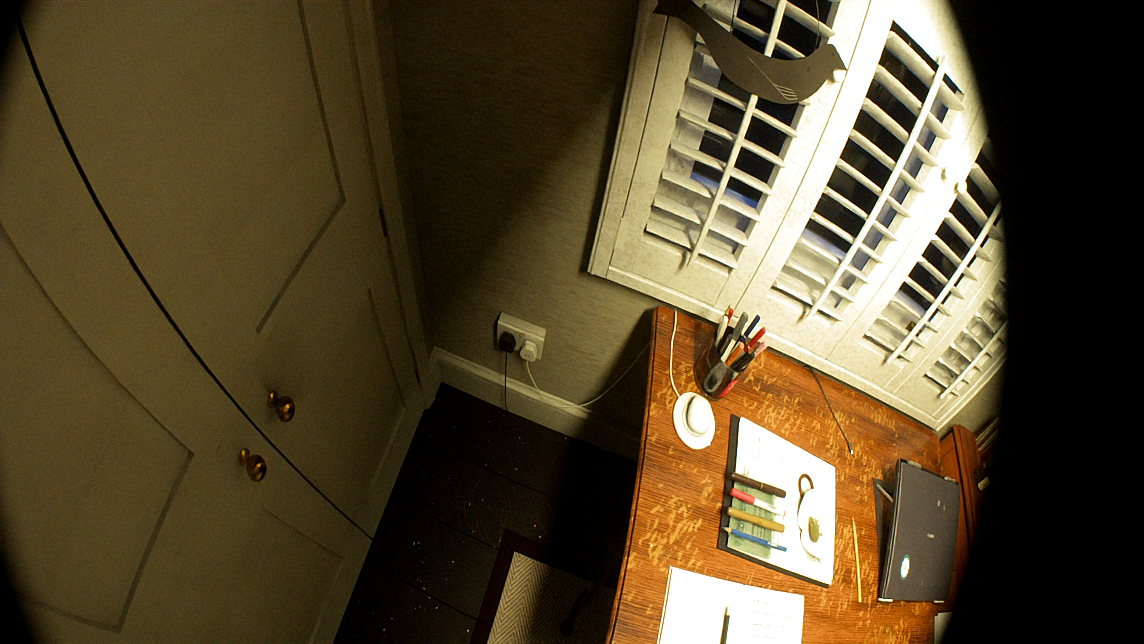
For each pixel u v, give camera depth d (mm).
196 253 381
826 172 434
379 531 1206
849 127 369
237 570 545
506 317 1097
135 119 252
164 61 272
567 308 988
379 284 890
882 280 461
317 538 813
